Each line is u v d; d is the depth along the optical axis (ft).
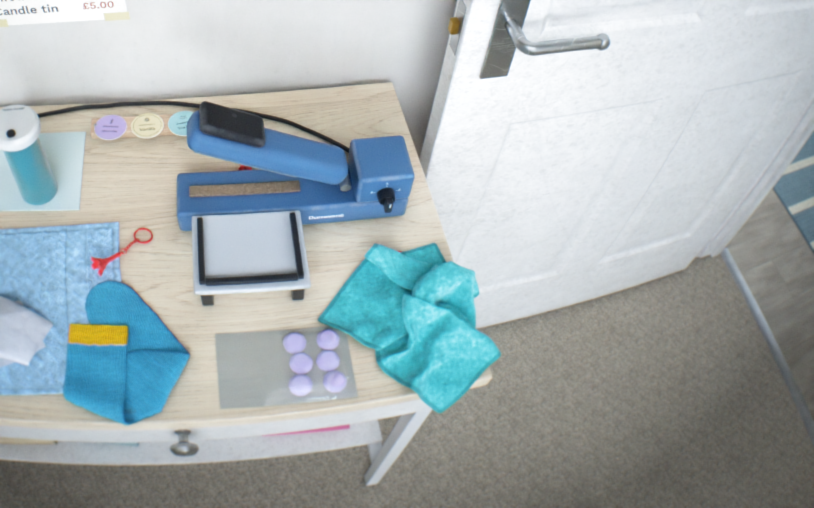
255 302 2.383
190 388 2.065
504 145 3.261
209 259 2.365
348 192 2.670
